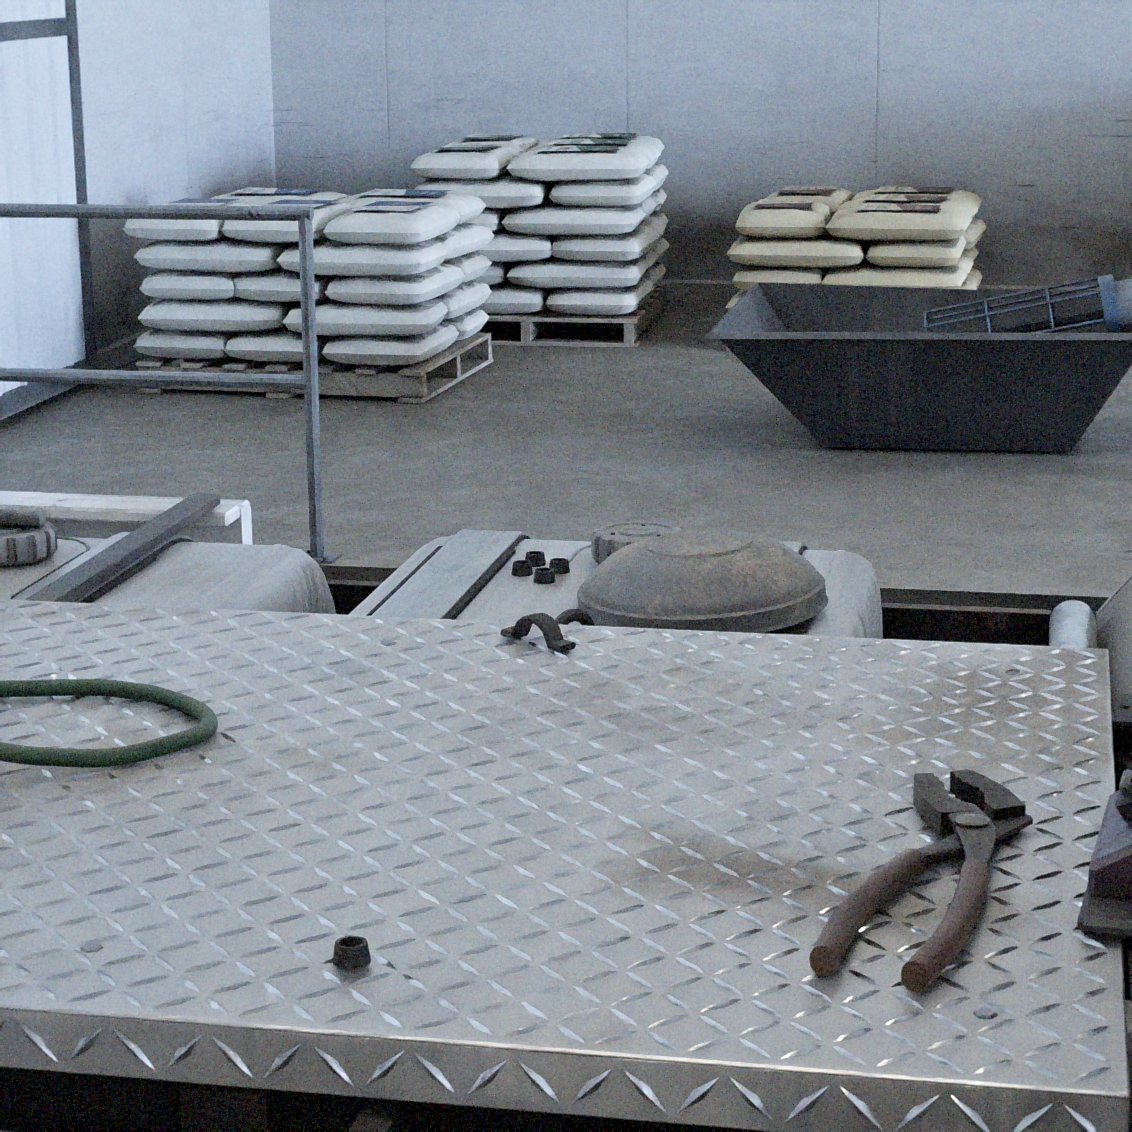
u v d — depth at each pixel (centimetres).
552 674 234.2
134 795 202.4
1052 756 209.6
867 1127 152.2
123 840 192.2
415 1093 157.9
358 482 811.0
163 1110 168.9
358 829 194.0
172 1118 169.0
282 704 226.2
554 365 1031.9
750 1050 154.6
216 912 177.5
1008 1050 154.3
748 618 263.8
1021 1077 150.6
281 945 171.7
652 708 223.8
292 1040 158.8
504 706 225.0
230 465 839.7
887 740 214.3
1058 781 203.4
